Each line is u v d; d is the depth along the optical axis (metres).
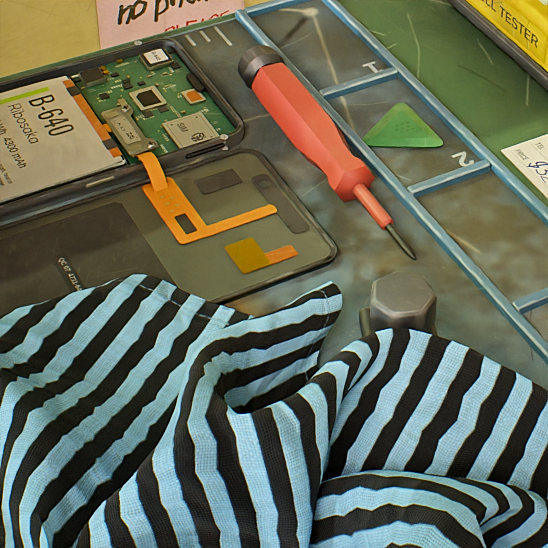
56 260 0.510
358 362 0.398
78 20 0.685
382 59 0.621
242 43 0.628
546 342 0.487
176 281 0.505
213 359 0.412
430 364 0.415
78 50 0.694
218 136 0.564
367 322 0.440
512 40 0.623
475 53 0.635
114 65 0.604
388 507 0.364
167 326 0.482
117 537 0.369
